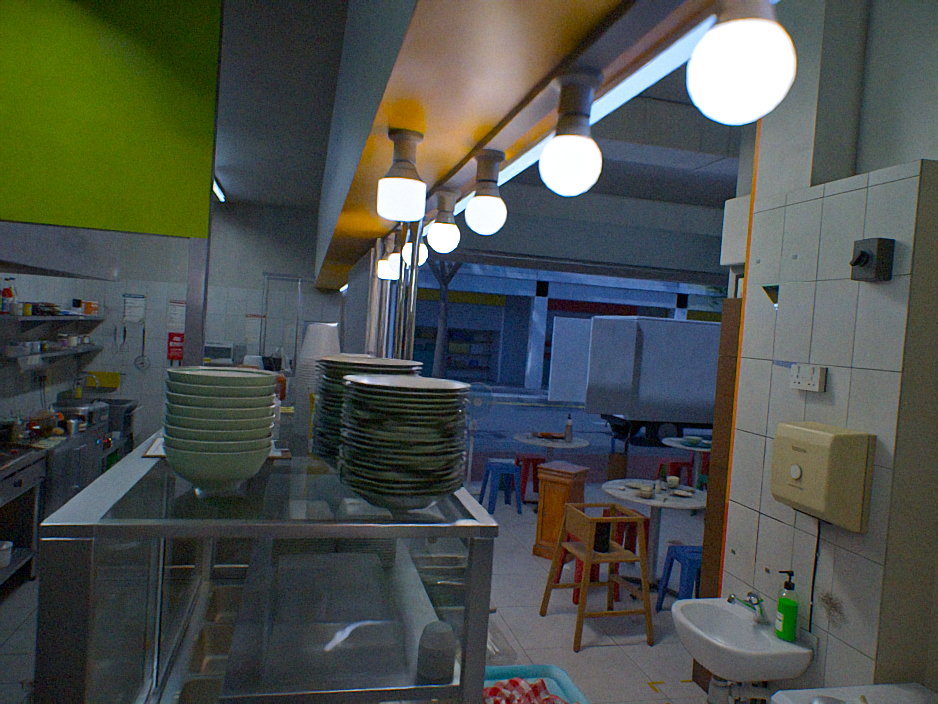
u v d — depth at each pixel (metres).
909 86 2.386
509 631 4.254
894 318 2.153
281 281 7.538
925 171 2.098
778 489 2.366
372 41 1.273
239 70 3.323
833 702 1.926
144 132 2.455
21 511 4.536
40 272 4.908
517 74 0.885
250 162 5.338
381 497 1.158
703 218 8.780
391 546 1.717
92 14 2.399
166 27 2.455
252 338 7.490
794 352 2.580
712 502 3.715
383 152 1.340
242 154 5.087
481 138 1.193
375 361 1.579
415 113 1.078
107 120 2.426
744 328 2.881
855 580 2.238
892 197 2.189
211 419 1.173
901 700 2.012
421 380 1.333
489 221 1.206
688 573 4.449
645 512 7.441
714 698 2.540
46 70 2.375
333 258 3.773
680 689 3.689
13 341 5.383
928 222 2.109
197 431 1.171
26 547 4.553
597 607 4.730
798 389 2.548
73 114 2.401
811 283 2.515
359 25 1.740
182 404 1.182
